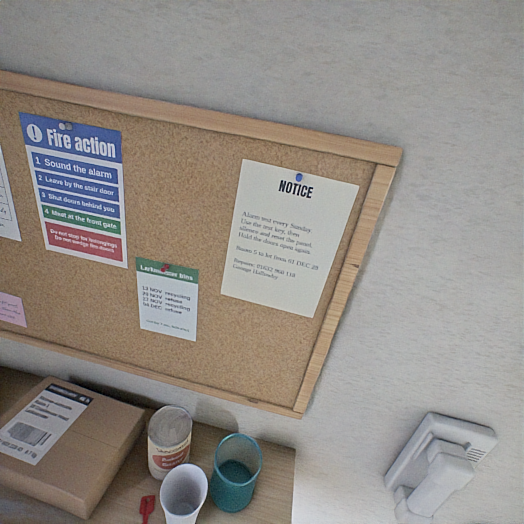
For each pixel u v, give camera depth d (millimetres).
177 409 543
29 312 560
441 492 484
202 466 559
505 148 325
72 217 447
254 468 572
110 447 508
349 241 390
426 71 307
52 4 339
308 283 427
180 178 392
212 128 351
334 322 442
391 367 483
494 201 350
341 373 507
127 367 571
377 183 347
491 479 558
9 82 369
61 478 459
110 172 404
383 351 472
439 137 331
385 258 404
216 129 351
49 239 473
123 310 514
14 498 475
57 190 431
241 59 331
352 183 357
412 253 394
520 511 582
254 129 344
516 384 456
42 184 431
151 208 418
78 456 488
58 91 363
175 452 494
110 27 339
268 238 407
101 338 556
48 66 370
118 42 344
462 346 443
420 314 432
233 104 352
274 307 455
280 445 621
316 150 343
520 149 323
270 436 617
